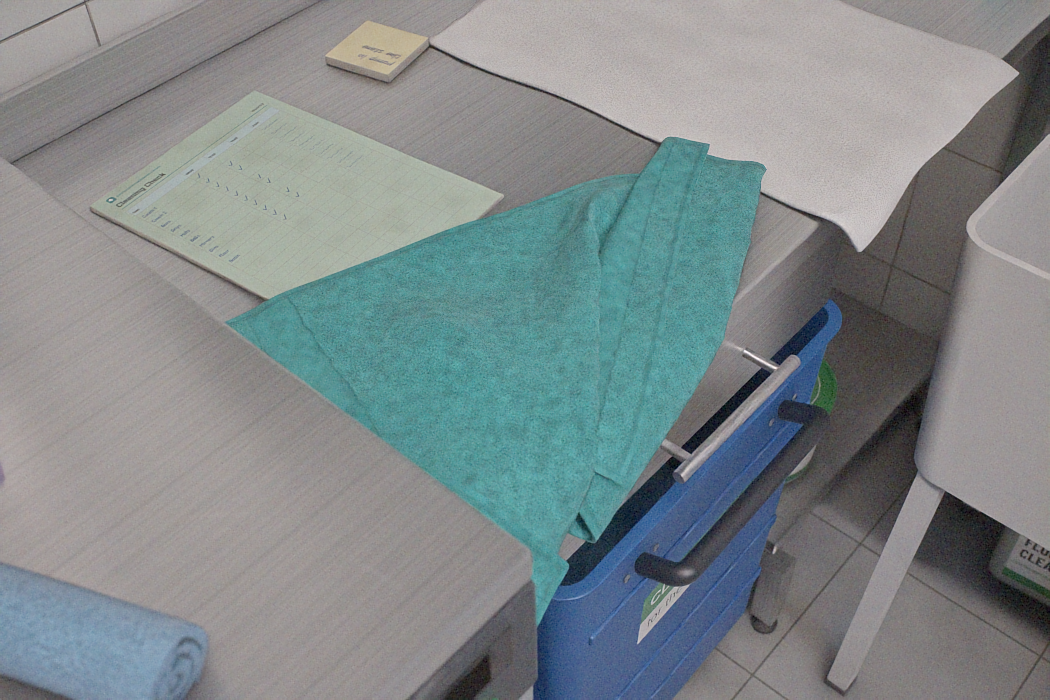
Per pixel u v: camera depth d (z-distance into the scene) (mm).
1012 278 1008
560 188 1016
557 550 802
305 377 862
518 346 857
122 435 701
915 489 1298
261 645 601
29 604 559
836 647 1696
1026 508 1173
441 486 670
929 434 1212
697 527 1139
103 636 546
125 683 539
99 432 703
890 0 1225
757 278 932
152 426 705
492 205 996
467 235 964
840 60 1141
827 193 994
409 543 643
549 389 822
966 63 1127
